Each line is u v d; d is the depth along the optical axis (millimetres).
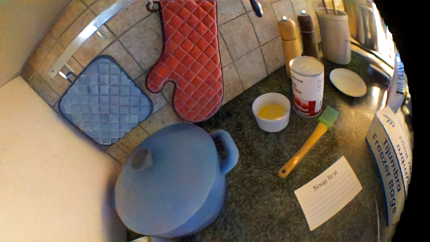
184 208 179
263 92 350
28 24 127
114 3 209
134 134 425
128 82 296
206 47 266
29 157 208
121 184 271
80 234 221
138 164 221
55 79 283
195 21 230
